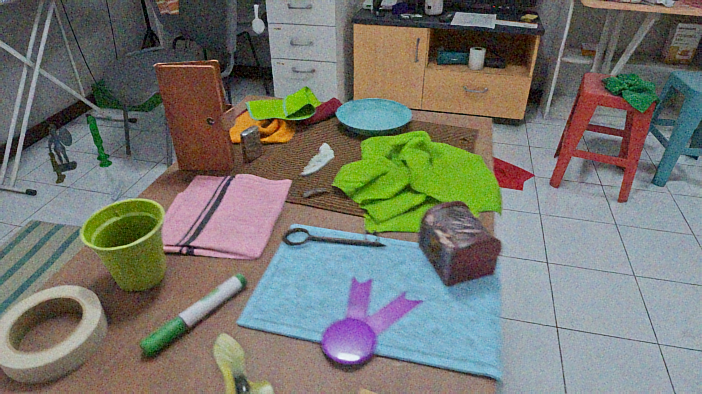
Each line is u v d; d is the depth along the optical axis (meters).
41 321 0.506
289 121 0.908
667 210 1.872
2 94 2.233
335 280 0.552
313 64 2.460
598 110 2.529
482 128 0.893
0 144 2.261
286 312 0.511
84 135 2.517
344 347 0.464
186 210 0.672
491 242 0.519
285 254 0.591
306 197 0.696
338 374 0.450
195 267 0.579
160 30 2.586
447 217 0.553
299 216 0.665
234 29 1.925
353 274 0.554
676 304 1.448
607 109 2.541
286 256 0.588
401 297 0.525
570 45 2.554
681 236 1.731
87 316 0.481
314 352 0.472
